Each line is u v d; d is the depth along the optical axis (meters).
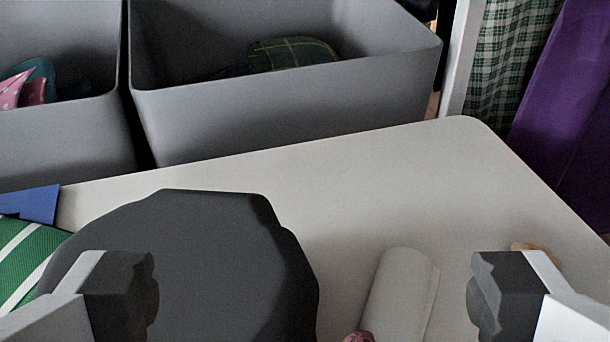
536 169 0.657
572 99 0.586
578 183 0.711
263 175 0.516
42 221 0.461
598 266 0.413
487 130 0.570
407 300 0.369
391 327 0.350
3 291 0.391
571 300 0.090
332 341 0.365
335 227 0.455
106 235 0.339
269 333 0.281
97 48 0.849
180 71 0.909
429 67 0.603
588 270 0.410
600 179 0.721
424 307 0.377
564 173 0.665
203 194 0.359
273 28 0.910
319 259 0.426
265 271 0.307
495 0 0.621
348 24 0.896
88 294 0.094
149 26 0.844
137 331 0.101
